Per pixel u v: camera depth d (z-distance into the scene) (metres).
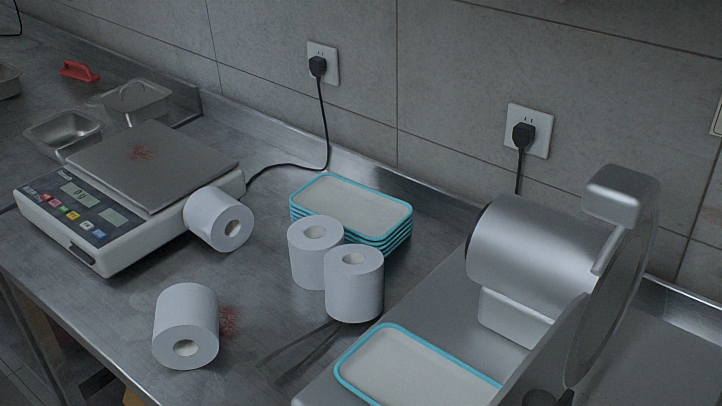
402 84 1.297
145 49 1.906
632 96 0.994
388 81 1.318
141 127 1.556
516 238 0.909
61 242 1.321
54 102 1.918
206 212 1.278
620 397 0.904
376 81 1.341
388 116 1.367
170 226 1.320
